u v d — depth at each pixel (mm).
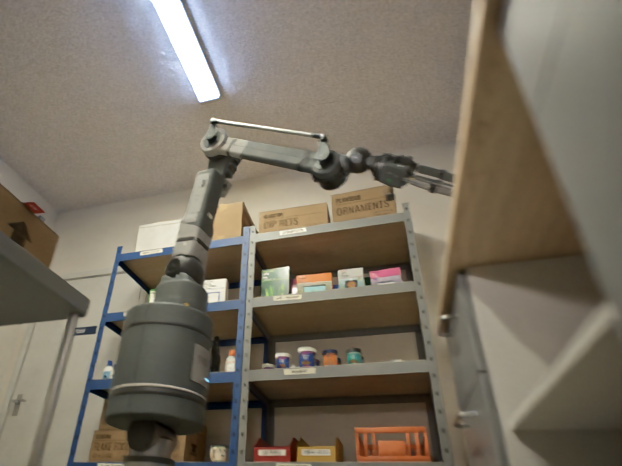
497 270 1056
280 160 1551
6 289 1135
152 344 1285
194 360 1311
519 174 808
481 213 907
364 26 2449
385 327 2578
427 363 1930
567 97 414
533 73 486
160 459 1211
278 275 2483
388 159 1363
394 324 2547
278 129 1563
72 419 2918
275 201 3319
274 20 2443
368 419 2367
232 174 2038
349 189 3166
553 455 847
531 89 497
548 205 876
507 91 662
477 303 1032
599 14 345
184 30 2450
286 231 2514
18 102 2996
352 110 2930
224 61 2668
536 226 935
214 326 2683
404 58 2599
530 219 916
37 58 2708
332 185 1471
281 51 2597
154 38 2564
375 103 2875
